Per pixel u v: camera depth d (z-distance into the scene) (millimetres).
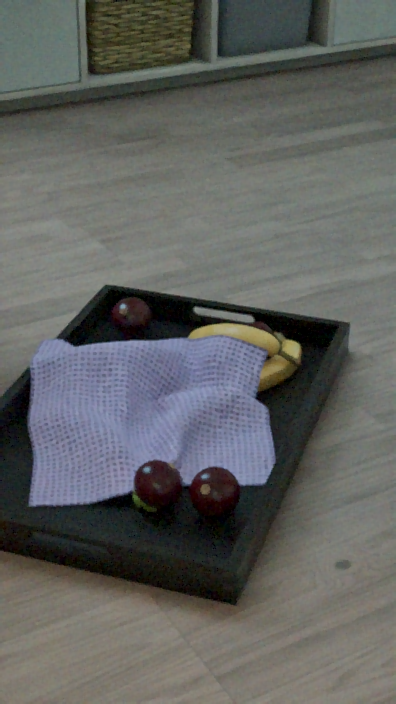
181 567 1203
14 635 1162
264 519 1277
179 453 1381
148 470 1307
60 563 1259
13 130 2591
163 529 1307
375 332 1751
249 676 1116
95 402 1487
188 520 1322
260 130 2612
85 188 2275
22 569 1253
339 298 1853
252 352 1564
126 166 2390
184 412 1457
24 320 1772
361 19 3081
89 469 1387
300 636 1166
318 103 2803
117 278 1909
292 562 1268
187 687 1102
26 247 2017
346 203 2220
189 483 1378
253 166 2399
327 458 1449
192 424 1452
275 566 1262
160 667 1125
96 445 1403
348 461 1443
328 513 1348
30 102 2730
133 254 1996
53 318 1779
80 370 1514
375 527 1325
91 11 2704
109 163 2405
